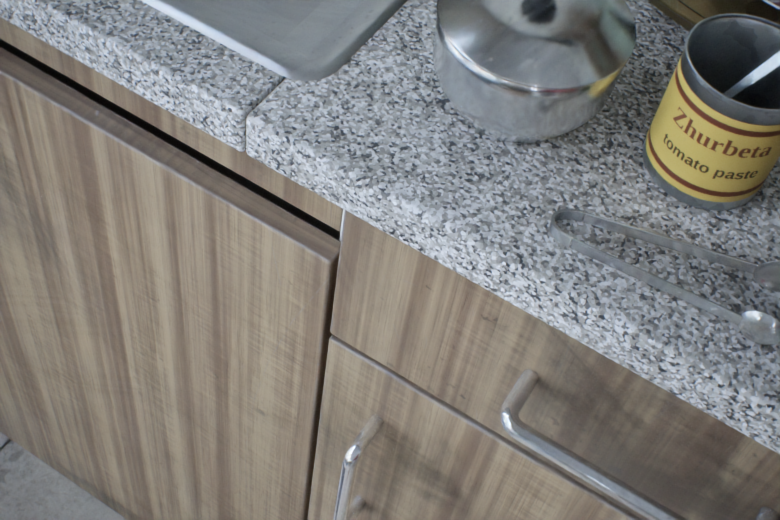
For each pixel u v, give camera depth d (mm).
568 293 491
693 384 483
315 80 555
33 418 1151
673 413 539
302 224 636
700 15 615
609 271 500
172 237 705
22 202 798
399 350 643
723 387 473
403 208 514
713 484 560
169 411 918
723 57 528
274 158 544
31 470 1338
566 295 491
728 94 517
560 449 554
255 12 578
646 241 509
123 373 917
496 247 501
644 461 580
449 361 621
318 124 536
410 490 763
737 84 515
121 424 1008
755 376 473
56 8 567
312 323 679
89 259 800
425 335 616
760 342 478
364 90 554
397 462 744
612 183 533
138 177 677
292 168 542
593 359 545
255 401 806
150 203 691
